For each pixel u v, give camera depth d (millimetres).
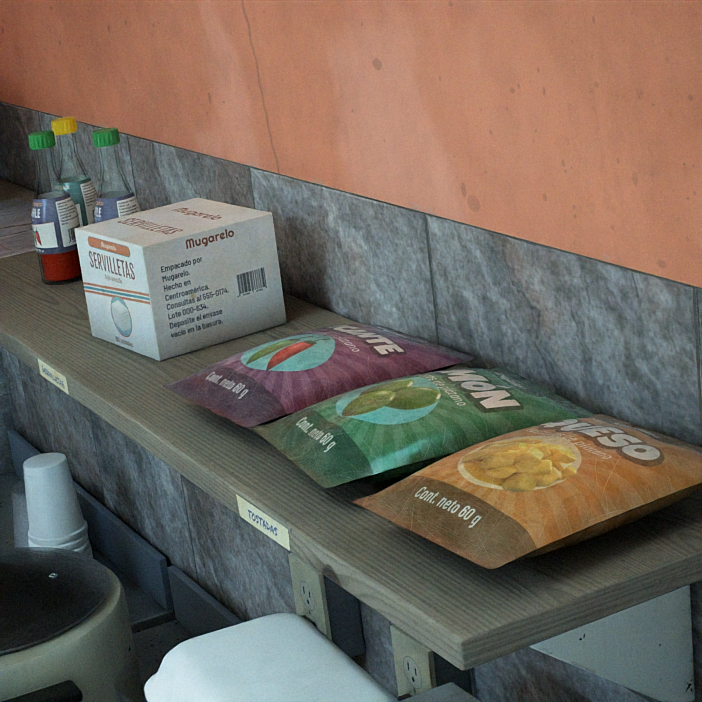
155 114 1928
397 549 1062
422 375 1225
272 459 1244
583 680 1373
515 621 950
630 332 1194
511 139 1270
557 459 1038
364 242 1533
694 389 1142
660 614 1182
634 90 1118
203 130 1810
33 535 2284
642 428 1141
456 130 1339
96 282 1586
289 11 1553
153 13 1857
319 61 1524
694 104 1066
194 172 1863
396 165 1443
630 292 1181
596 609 977
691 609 1208
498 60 1258
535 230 1272
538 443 1063
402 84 1398
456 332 1421
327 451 1149
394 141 1435
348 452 1137
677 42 1065
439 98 1350
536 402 1184
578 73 1171
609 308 1210
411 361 1318
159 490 2261
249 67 1663
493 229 1326
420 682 1552
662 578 997
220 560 2109
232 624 2071
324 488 1176
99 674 1834
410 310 1486
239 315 1557
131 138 2019
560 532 987
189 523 2182
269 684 1198
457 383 1205
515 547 972
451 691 1457
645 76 1104
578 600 969
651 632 1182
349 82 1482
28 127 2396
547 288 1277
